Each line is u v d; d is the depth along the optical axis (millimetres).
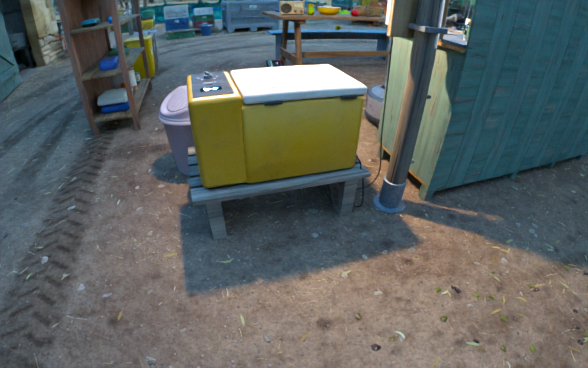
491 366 816
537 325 924
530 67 1254
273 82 1139
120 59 1910
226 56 4417
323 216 1477
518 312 984
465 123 1332
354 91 1131
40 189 1580
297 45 3077
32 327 869
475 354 862
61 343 840
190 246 1287
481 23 1039
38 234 1271
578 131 1750
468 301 1050
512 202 1571
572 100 1521
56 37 5179
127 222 1393
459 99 1235
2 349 772
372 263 1231
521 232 1362
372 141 2143
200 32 6911
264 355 889
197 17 6423
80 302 994
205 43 5486
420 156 1538
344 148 1276
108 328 920
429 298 1074
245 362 866
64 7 1586
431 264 1219
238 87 1116
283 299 1081
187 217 1446
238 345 916
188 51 4844
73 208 1454
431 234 1373
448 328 958
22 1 3944
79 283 1068
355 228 1410
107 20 1912
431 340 924
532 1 1036
